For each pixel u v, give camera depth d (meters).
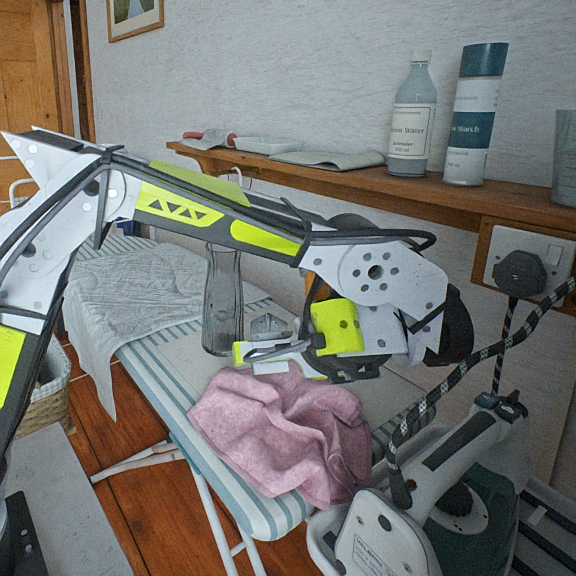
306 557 1.211
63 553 0.442
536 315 0.321
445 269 0.790
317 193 1.010
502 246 0.543
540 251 0.509
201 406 0.605
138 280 1.057
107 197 0.271
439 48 0.739
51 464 0.548
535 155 0.645
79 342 0.996
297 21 1.004
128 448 1.585
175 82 1.542
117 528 1.291
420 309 0.305
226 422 0.589
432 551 0.335
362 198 0.902
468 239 0.747
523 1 0.630
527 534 0.458
